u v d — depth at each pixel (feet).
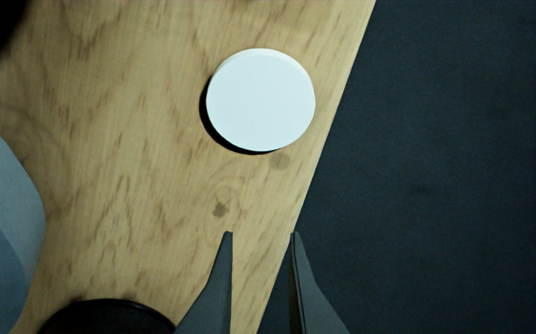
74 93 1.201
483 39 4.644
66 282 1.403
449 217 5.376
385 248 5.441
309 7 1.184
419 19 4.504
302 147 1.323
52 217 1.321
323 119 1.299
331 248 5.362
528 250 5.672
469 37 4.621
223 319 0.823
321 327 0.822
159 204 1.341
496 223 5.476
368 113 4.803
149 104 1.232
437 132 4.965
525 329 6.147
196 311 0.817
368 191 5.139
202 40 1.186
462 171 5.171
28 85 1.182
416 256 5.529
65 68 1.176
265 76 1.215
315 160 1.343
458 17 4.537
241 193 1.355
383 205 5.225
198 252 1.413
